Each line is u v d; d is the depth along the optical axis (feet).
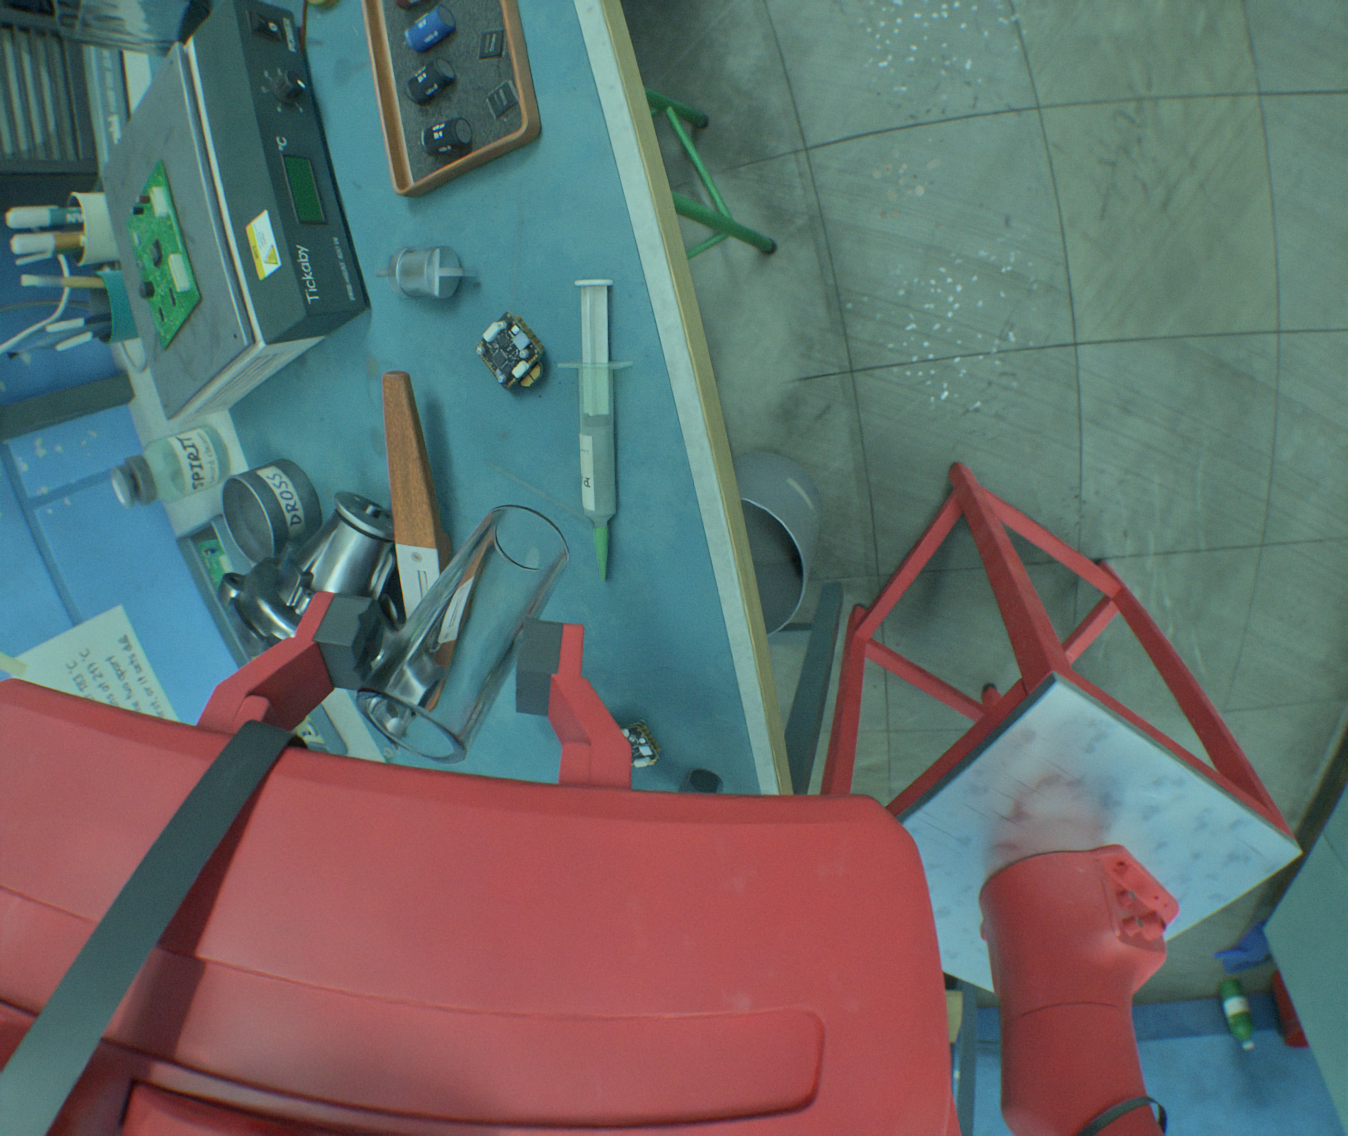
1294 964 2.537
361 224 0.931
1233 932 3.544
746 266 2.995
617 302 0.845
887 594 3.097
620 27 0.687
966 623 3.437
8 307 1.027
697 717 1.156
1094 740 1.167
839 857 0.295
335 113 0.837
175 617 1.793
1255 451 2.288
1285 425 2.149
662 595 1.055
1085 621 2.767
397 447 0.958
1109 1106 0.717
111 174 0.840
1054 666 1.209
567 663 0.398
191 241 0.828
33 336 1.236
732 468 0.999
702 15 2.379
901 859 0.300
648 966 0.234
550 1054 0.200
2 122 0.733
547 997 0.214
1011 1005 1.101
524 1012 0.206
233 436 1.367
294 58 0.756
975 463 3.012
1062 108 2.004
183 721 1.774
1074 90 1.932
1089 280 2.350
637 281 0.819
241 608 0.996
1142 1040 3.998
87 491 1.474
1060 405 2.689
